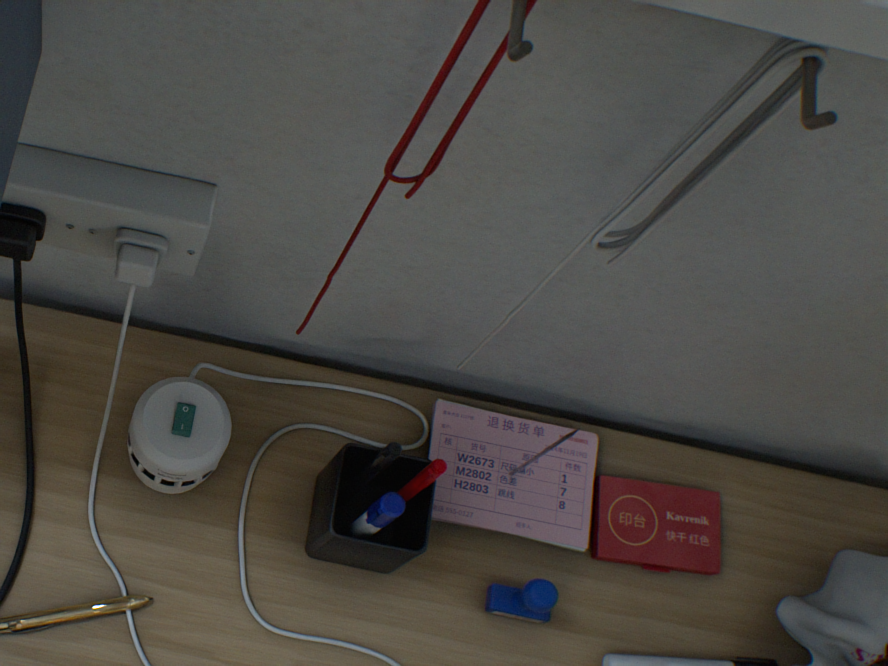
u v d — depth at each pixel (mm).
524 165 731
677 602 1013
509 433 1031
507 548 1018
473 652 991
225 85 716
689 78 620
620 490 1023
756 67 551
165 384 921
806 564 1029
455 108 690
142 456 921
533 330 948
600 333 928
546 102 666
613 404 1057
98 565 994
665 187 720
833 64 585
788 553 1031
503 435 1030
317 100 711
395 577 1005
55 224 864
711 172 620
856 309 808
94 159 831
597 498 1023
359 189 799
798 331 856
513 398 1092
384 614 995
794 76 550
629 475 1043
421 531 932
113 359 1046
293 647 983
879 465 1061
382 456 860
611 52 614
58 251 992
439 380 1088
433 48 642
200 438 909
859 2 269
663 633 1004
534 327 943
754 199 712
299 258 914
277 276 952
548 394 1066
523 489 1017
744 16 282
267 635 985
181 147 795
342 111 717
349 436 1035
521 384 1057
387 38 643
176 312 1064
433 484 931
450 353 1025
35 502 1006
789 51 527
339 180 793
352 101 705
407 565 1009
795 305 822
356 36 647
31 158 828
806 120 511
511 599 986
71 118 788
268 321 1041
